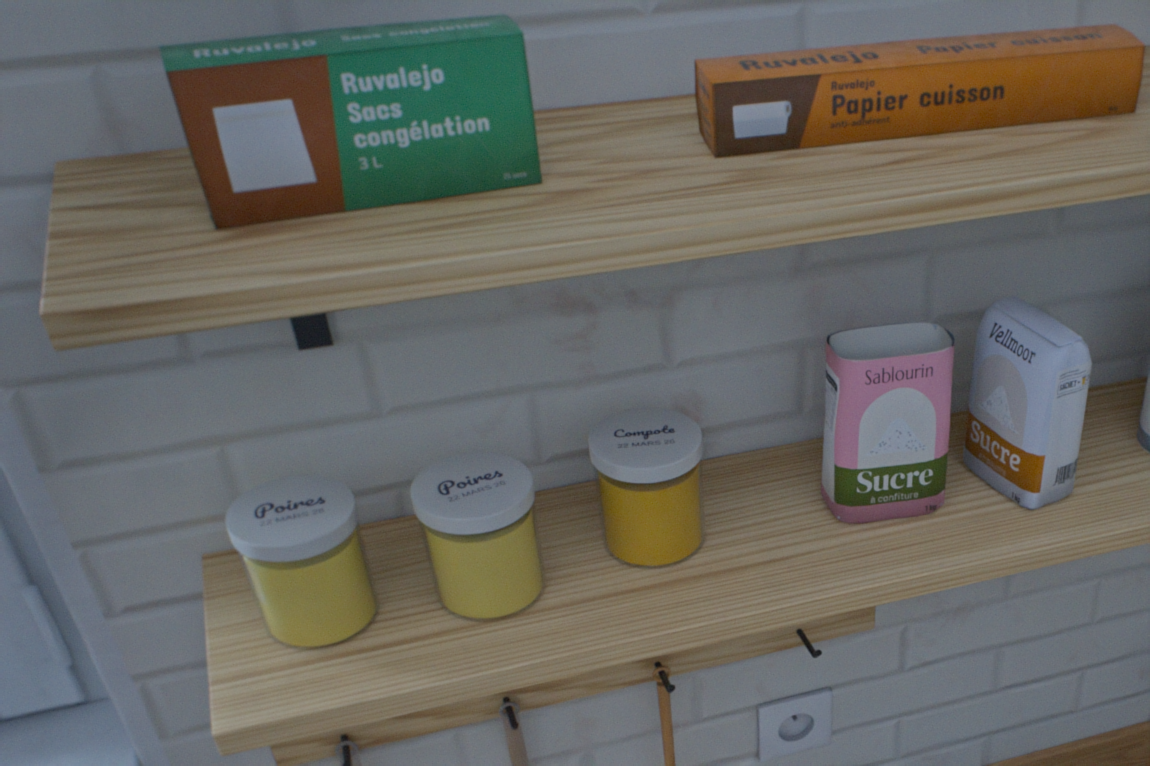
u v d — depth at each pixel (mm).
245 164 760
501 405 1063
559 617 1005
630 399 1103
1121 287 1217
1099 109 948
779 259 1072
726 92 851
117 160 843
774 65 871
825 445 1083
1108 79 935
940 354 1019
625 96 947
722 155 877
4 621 1100
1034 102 927
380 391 1019
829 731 1440
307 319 956
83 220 780
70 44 807
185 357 949
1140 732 1642
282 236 773
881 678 1430
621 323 1057
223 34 833
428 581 1031
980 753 1576
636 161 868
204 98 731
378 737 1207
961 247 1128
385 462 1057
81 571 1021
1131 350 1269
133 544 1023
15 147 830
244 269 742
